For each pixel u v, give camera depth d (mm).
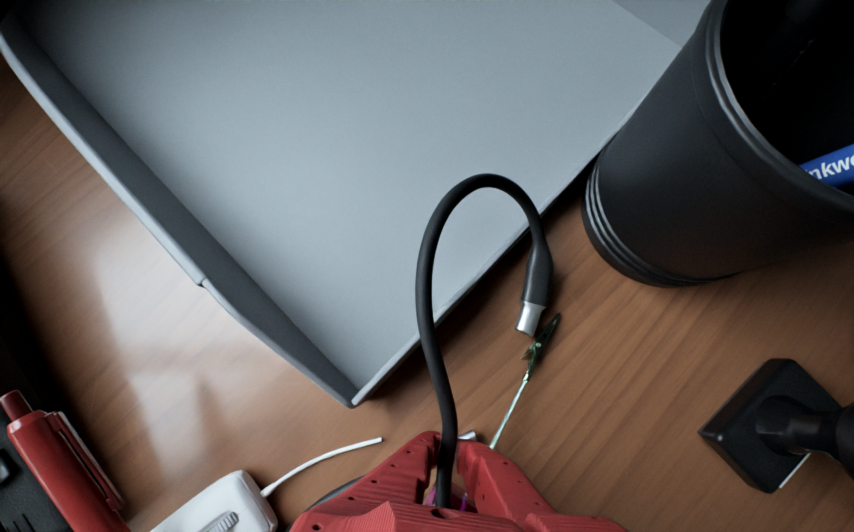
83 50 214
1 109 216
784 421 139
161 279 189
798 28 104
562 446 165
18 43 178
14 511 138
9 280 192
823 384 166
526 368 173
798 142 145
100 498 130
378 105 198
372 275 179
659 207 126
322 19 212
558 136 190
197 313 184
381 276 178
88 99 207
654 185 123
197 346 181
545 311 178
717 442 149
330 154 193
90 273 191
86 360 181
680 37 195
